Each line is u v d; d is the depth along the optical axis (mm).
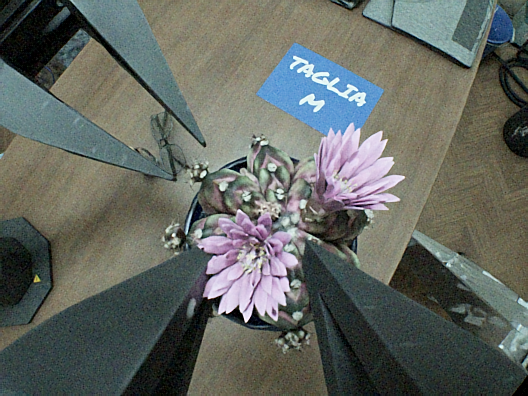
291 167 129
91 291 505
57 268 519
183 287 61
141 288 58
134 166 112
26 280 491
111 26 104
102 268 515
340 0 619
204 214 162
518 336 303
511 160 1257
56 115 101
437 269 538
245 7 646
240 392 449
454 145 1294
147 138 576
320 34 614
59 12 131
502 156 1265
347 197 80
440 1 603
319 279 83
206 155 559
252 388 449
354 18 621
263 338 469
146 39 108
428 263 580
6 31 106
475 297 401
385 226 503
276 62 602
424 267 586
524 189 1217
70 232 536
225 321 480
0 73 93
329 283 75
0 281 438
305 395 441
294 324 110
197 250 82
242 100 584
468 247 1174
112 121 591
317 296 84
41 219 546
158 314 51
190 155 561
